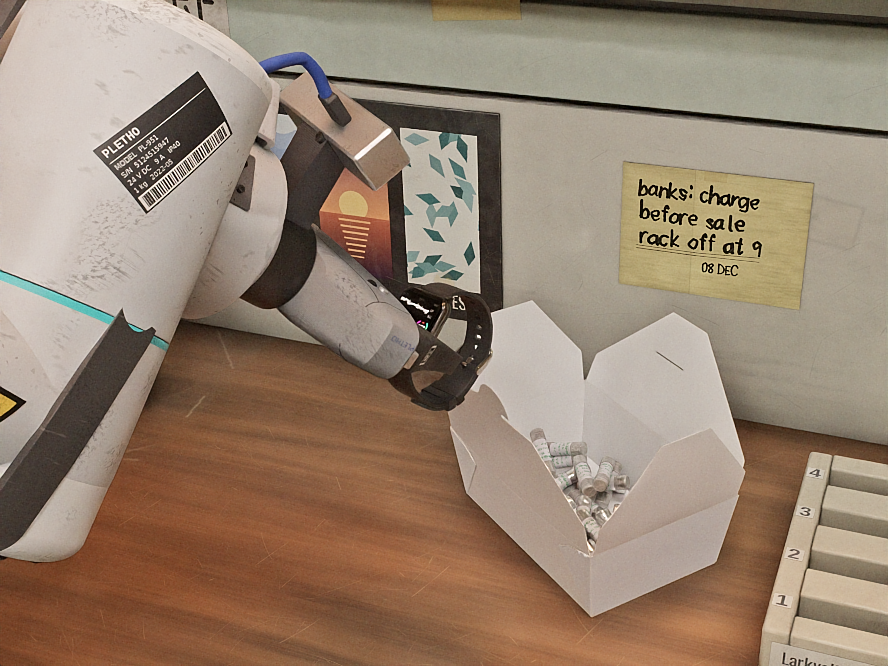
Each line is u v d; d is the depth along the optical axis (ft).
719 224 3.398
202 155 1.585
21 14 1.759
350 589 3.081
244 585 3.106
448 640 2.919
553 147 3.475
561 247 3.612
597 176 3.468
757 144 3.260
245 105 1.629
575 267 3.626
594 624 2.949
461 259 3.741
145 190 1.538
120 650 2.925
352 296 2.185
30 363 1.477
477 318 2.683
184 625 2.990
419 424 3.693
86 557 3.218
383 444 3.610
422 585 3.086
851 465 3.174
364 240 3.837
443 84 3.487
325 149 2.160
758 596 3.014
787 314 3.452
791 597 2.763
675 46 3.199
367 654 2.888
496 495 3.205
